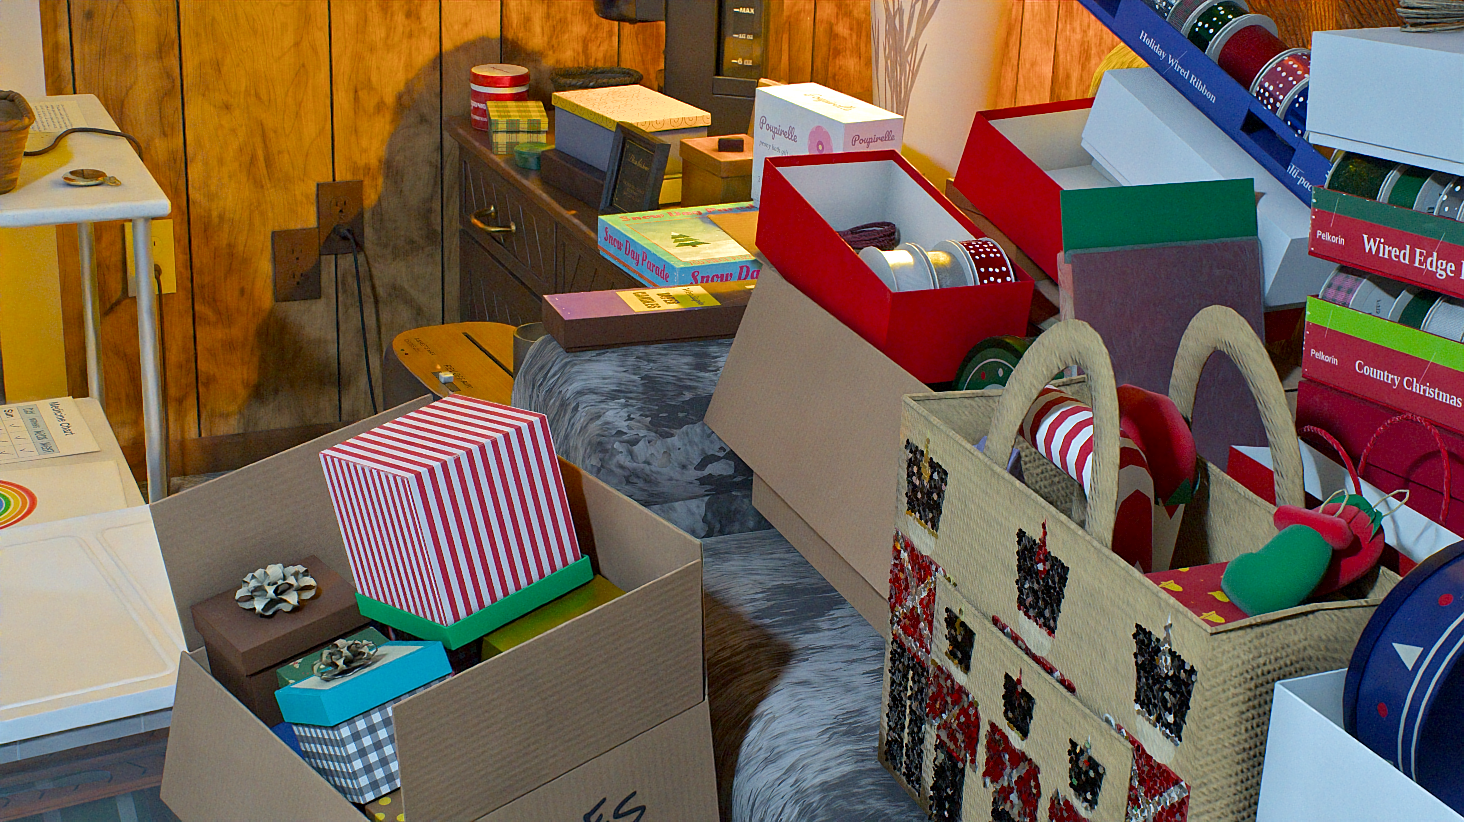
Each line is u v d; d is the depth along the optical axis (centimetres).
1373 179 169.4
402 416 190.0
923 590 173.0
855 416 201.6
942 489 168.2
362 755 174.4
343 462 182.2
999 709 162.0
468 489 178.5
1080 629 150.8
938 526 169.5
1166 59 207.2
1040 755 156.9
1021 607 158.4
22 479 279.8
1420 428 163.9
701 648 181.0
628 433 226.6
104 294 328.1
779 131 267.4
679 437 228.7
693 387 230.0
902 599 176.7
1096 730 149.4
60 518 268.9
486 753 169.8
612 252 266.2
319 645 192.3
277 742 183.0
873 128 257.2
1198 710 138.1
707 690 184.0
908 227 228.2
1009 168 209.8
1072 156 224.5
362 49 331.1
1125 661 145.7
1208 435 189.6
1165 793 142.7
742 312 234.4
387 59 333.2
